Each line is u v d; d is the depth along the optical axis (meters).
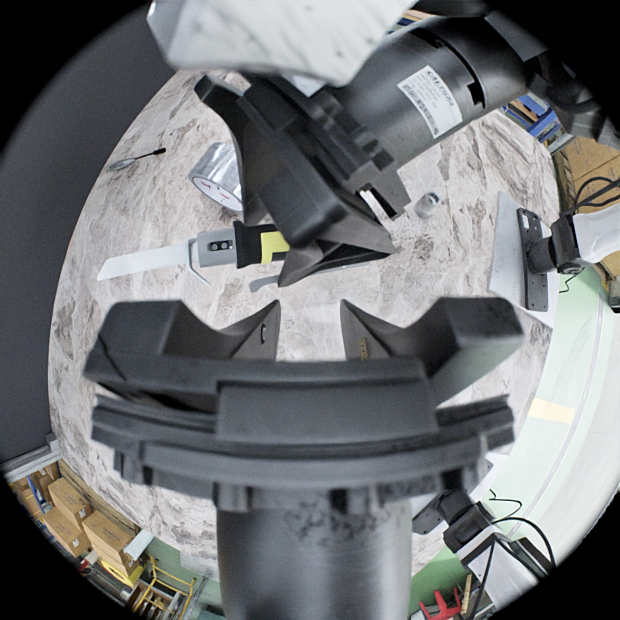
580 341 1.098
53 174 0.234
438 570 1.042
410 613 0.995
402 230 0.353
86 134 0.264
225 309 0.353
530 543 0.873
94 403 0.351
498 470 0.324
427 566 1.050
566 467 1.049
